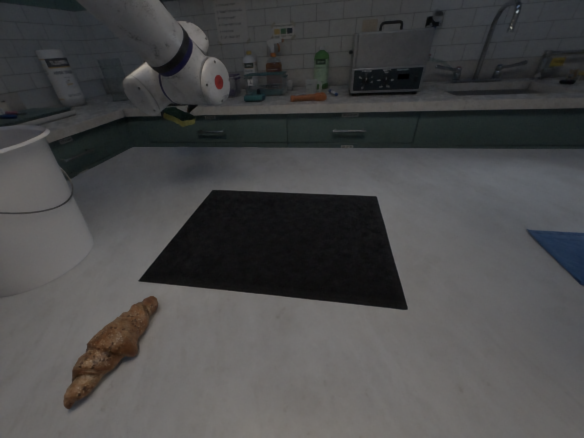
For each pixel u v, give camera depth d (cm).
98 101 159.1
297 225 62.1
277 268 50.4
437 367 33.9
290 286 46.4
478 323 38.7
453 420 29.1
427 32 104.9
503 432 28.0
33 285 49.2
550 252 49.5
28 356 38.3
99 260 55.7
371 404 30.8
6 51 131.2
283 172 89.4
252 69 152.0
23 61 138.6
